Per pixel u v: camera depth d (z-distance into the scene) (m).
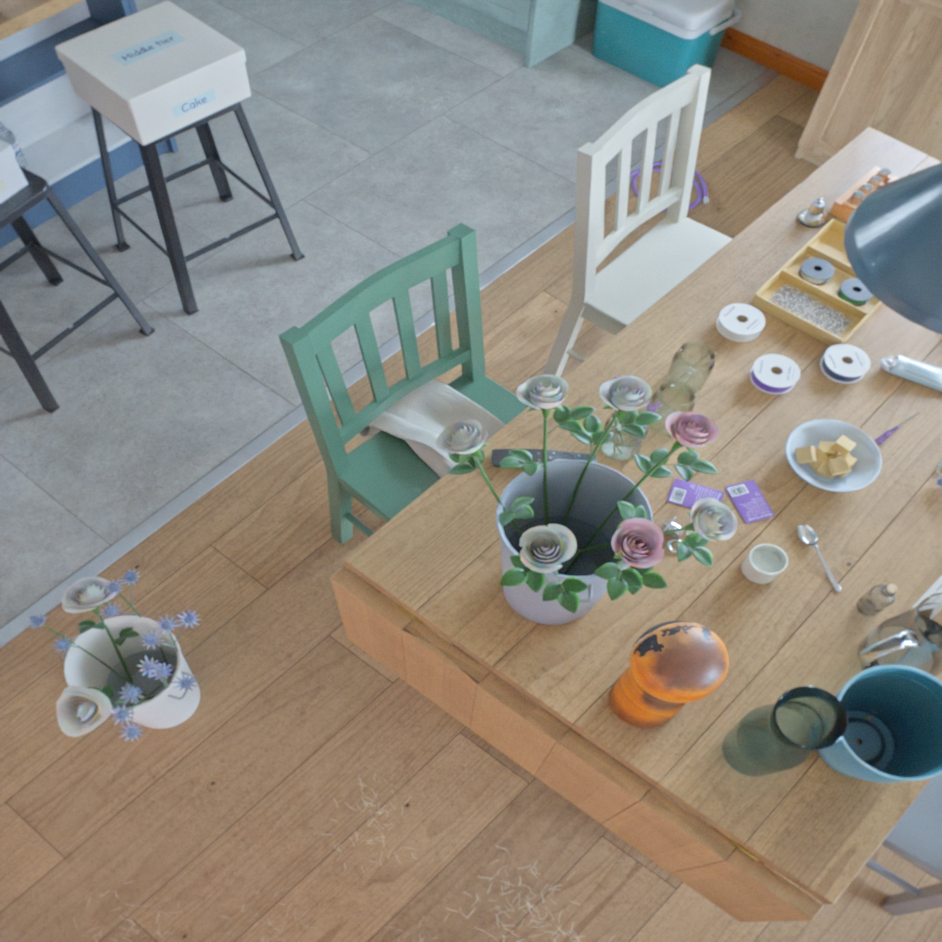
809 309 1.912
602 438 1.318
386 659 1.864
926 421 1.794
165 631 1.822
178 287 2.706
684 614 1.581
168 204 2.447
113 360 2.700
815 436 1.747
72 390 2.644
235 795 2.108
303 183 3.079
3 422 2.584
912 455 1.754
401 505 1.994
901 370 1.820
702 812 1.418
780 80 3.439
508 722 1.607
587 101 3.333
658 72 3.332
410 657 1.705
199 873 2.018
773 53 3.418
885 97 2.825
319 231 2.973
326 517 2.471
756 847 1.392
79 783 2.106
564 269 2.924
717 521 1.192
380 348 2.746
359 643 1.916
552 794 2.133
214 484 2.505
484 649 1.540
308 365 1.698
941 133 2.796
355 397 2.661
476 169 3.136
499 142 3.207
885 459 1.748
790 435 1.720
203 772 2.131
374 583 1.599
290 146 3.168
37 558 2.383
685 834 1.438
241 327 2.773
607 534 1.499
